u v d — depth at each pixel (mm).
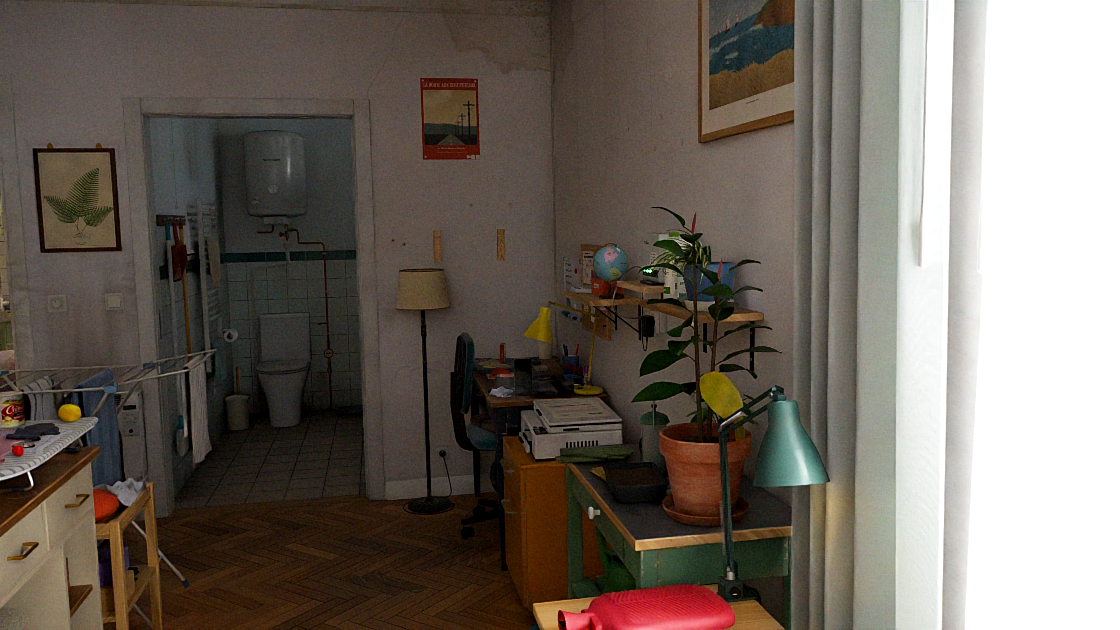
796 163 1668
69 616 2377
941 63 1307
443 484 4820
